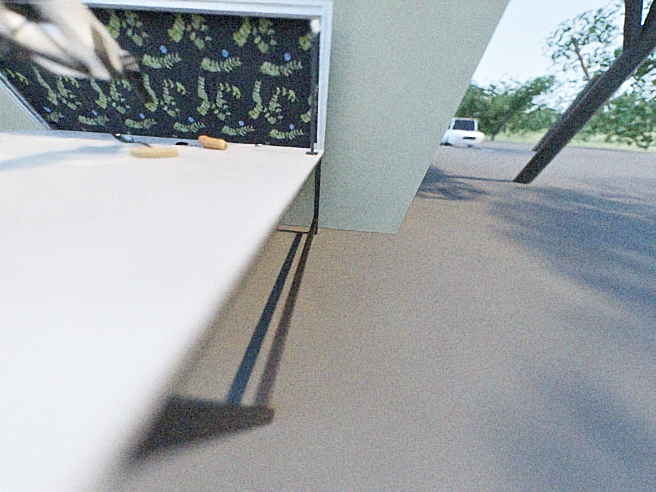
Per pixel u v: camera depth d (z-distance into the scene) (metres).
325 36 0.717
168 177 0.424
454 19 0.728
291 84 0.858
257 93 0.891
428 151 1.086
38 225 0.226
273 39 0.758
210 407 0.190
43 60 0.405
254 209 0.303
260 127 1.001
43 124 1.045
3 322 0.124
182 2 0.685
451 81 0.859
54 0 0.359
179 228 0.239
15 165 0.432
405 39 0.776
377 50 0.805
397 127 1.010
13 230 0.214
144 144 0.746
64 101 0.983
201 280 0.166
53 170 0.417
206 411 0.184
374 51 0.808
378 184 1.264
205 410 0.182
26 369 0.103
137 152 0.562
